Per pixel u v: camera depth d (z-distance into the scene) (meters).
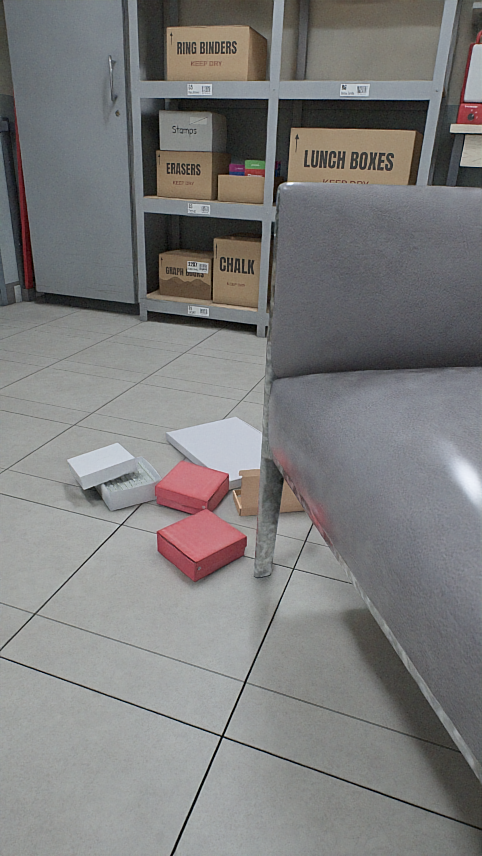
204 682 0.896
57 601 1.045
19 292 3.111
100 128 2.581
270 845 0.686
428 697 0.555
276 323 0.890
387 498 0.608
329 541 0.768
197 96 2.349
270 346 0.921
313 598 1.079
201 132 2.502
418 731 0.832
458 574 0.493
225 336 2.664
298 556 1.194
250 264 2.613
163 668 0.917
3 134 2.803
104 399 1.920
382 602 0.600
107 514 1.305
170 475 1.366
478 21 2.234
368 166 2.271
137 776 0.756
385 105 2.489
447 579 0.500
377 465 0.647
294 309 0.865
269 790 0.746
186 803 0.727
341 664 0.938
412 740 0.819
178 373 2.181
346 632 1.003
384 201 0.826
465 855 0.684
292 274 0.847
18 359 2.257
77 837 0.685
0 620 0.998
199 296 2.807
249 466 1.478
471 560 0.492
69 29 2.456
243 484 1.291
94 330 2.672
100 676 0.899
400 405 0.715
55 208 2.817
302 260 0.835
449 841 0.697
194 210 2.541
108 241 2.790
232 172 2.599
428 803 0.738
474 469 0.571
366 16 2.394
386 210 0.822
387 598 0.586
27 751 0.781
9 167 2.879
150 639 0.971
